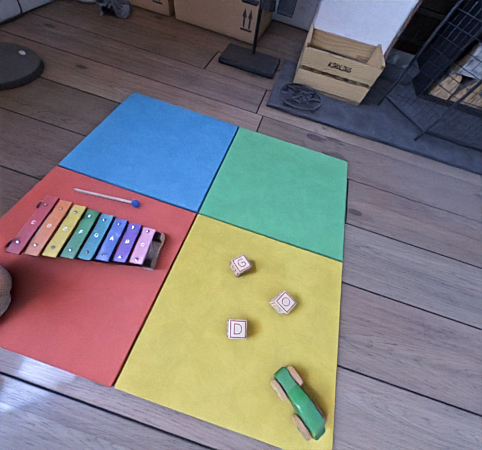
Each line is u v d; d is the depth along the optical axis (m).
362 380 0.318
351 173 0.530
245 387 0.285
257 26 0.649
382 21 0.601
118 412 0.264
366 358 0.333
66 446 0.244
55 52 0.594
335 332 0.335
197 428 0.267
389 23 0.600
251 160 0.488
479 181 0.590
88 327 0.292
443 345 0.360
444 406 0.317
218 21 0.759
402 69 0.738
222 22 0.758
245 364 0.297
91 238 0.312
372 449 0.281
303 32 0.909
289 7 0.580
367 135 0.601
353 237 0.440
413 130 0.645
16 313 0.288
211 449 0.260
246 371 0.294
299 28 0.924
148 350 0.289
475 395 0.330
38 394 0.261
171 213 0.394
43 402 0.259
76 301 0.305
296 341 0.321
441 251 0.455
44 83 0.528
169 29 0.752
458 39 0.638
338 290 0.369
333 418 0.283
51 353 0.273
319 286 0.367
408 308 0.383
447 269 0.435
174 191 0.418
